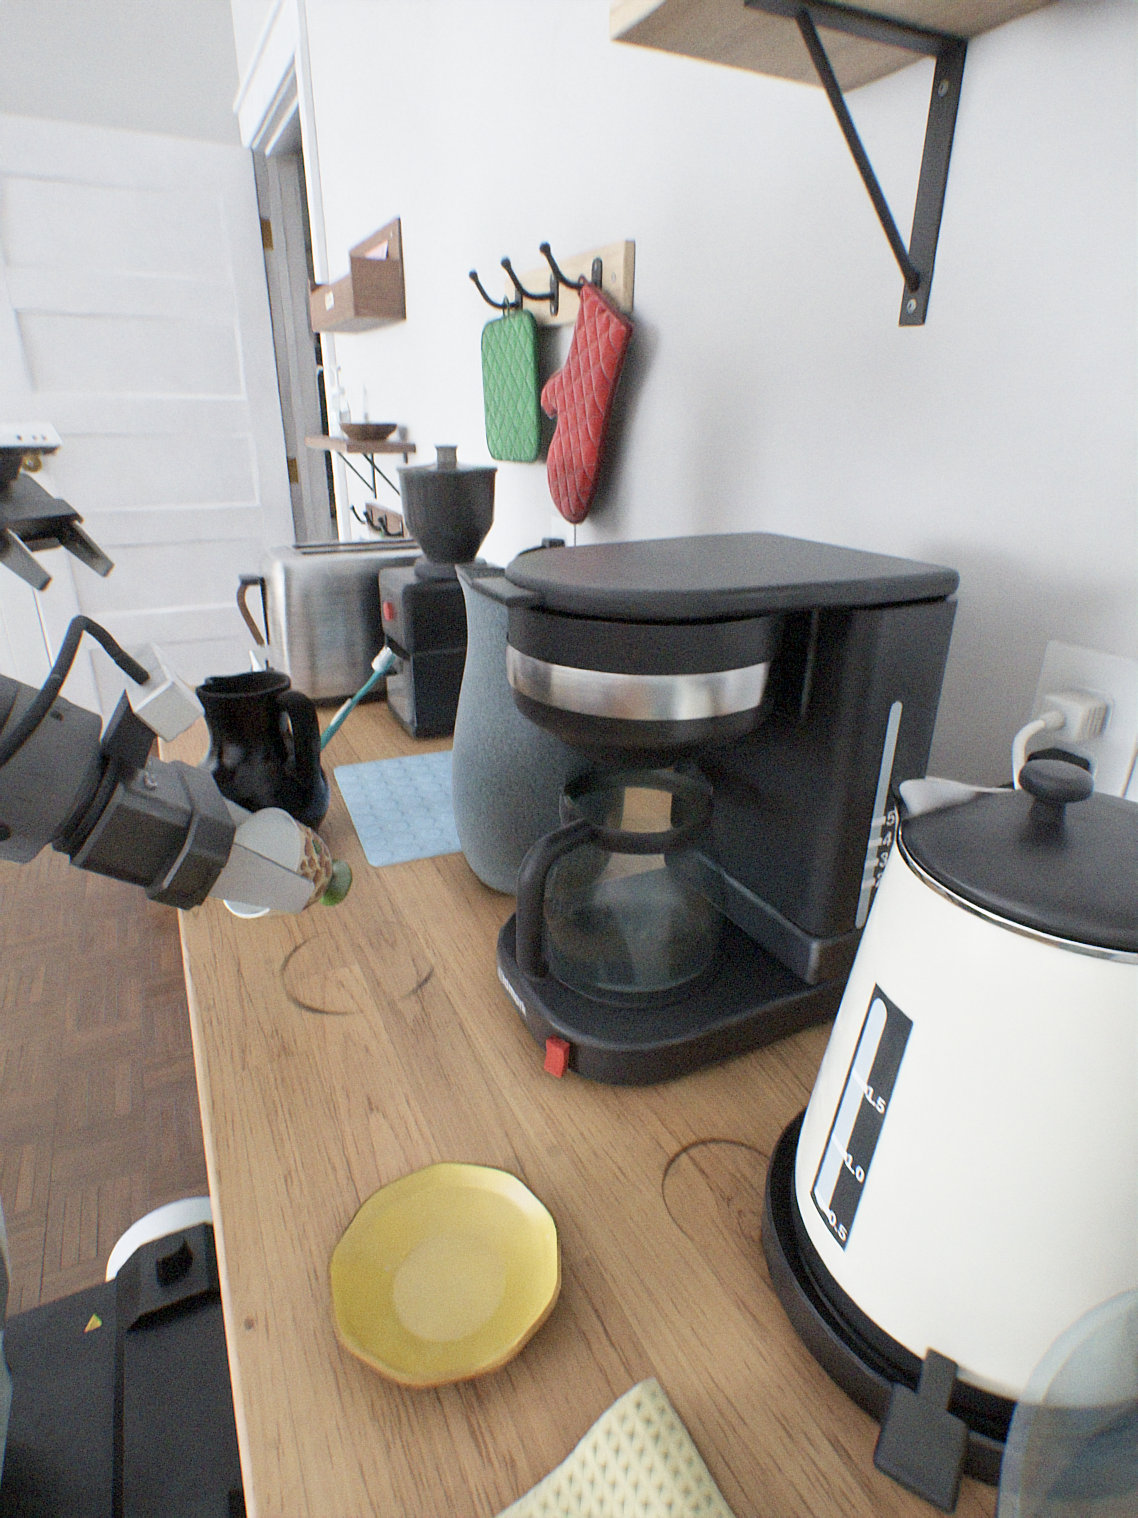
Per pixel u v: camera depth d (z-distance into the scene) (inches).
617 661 15.48
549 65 38.57
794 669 18.22
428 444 62.73
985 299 21.40
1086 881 10.50
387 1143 17.34
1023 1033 10.49
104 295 102.56
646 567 17.12
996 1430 11.96
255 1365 13.29
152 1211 55.39
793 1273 13.87
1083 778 11.55
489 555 55.22
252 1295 14.34
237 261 107.46
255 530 119.38
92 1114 62.91
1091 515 19.89
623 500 38.90
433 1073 19.18
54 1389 39.19
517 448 45.09
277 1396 12.88
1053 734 20.38
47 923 86.06
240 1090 18.64
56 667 15.18
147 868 17.62
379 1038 20.23
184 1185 57.26
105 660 116.81
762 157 27.55
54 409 104.20
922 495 24.07
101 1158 59.23
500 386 45.57
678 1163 16.96
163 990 76.37
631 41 20.96
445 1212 15.51
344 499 89.10
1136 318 18.34
